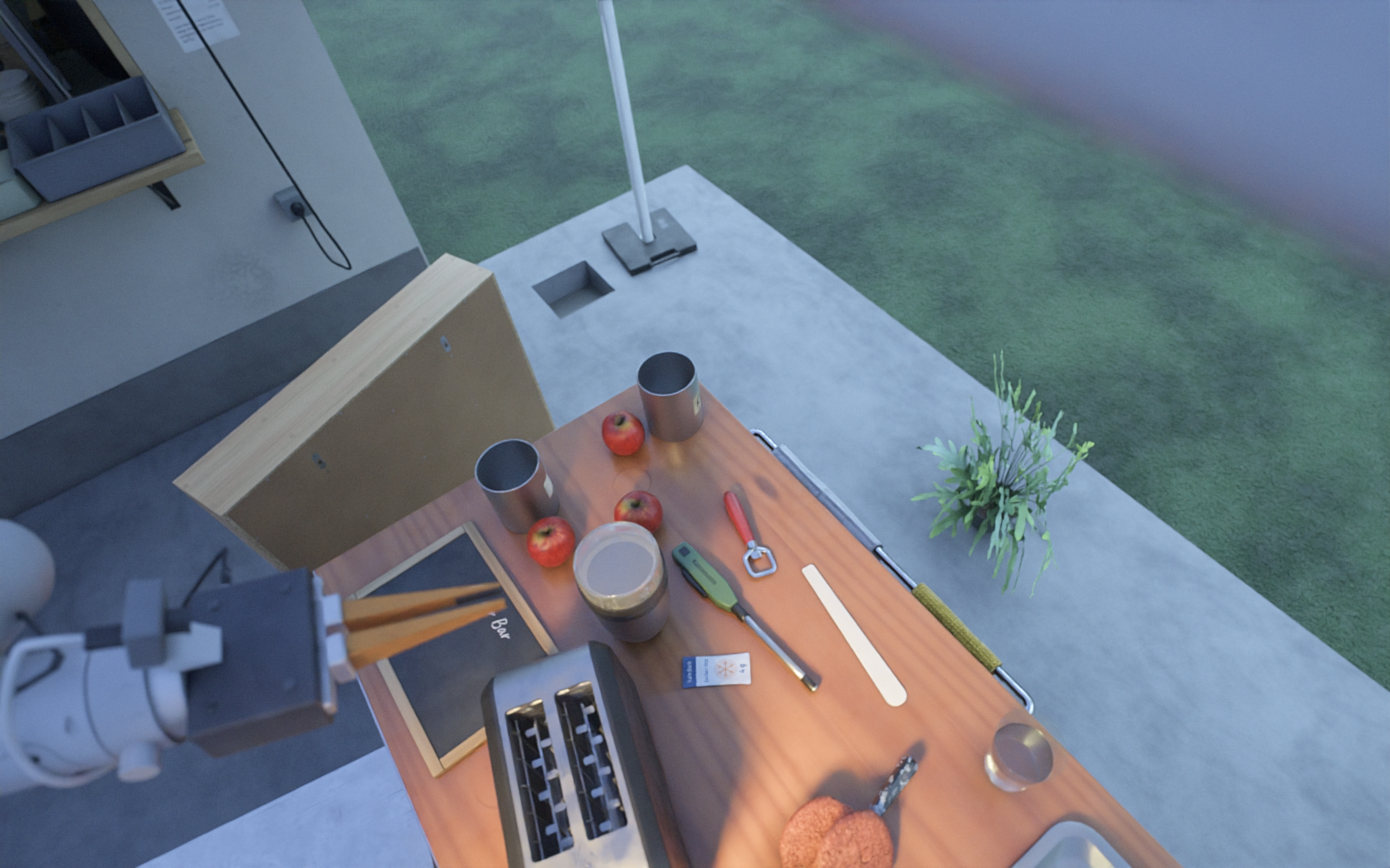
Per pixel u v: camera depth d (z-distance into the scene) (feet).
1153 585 6.328
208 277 7.409
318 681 1.449
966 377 7.906
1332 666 5.802
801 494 3.454
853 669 2.936
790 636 3.039
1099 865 2.448
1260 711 5.640
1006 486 6.455
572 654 2.460
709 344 8.485
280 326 8.147
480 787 2.764
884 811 2.522
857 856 2.400
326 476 5.114
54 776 1.304
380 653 1.552
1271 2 0.207
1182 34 0.229
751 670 2.964
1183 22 0.227
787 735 2.800
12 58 6.897
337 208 7.752
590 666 2.413
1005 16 0.274
